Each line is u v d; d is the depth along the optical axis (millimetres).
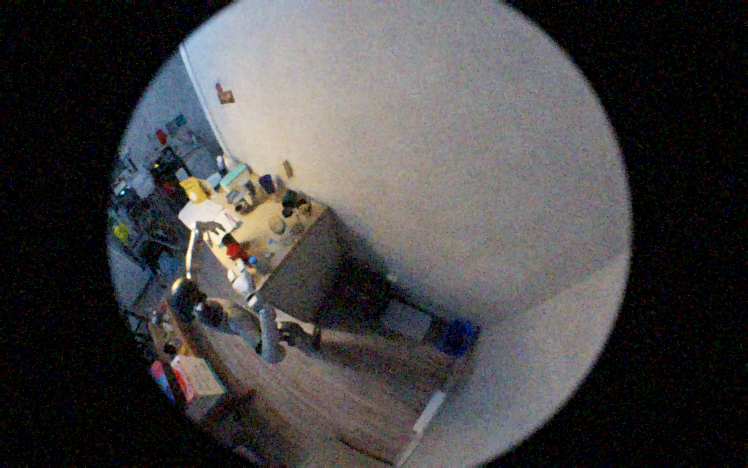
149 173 1214
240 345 1395
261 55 488
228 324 546
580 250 395
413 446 795
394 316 1349
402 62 360
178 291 400
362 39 345
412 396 1156
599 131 188
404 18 262
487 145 413
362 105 520
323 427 999
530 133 317
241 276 583
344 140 670
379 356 1385
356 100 514
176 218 1718
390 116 506
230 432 739
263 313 525
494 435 384
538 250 521
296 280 1101
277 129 810
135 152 1350
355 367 1335
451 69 318
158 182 1640
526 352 593
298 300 1204
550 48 156
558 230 422
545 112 259
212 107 959
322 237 1184
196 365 743
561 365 347
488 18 183
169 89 1404
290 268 1006
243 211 1074
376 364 1345
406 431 964
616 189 219
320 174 912
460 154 480
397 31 296
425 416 982
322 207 1103
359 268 1615
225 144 1290
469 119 391
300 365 1335
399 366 1324
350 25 320
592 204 295
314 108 612
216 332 1441
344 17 304
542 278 585
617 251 284
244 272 594
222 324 530
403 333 1270
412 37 296
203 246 2078
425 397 1139
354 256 1467
